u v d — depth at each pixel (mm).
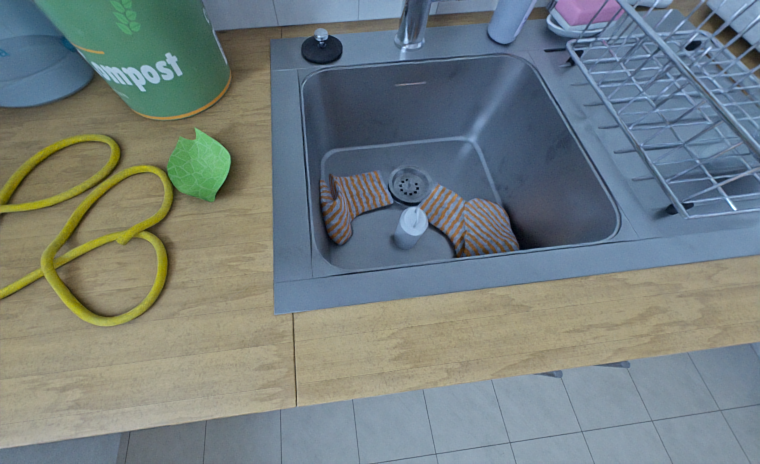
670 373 1060
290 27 456
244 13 435
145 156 348
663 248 295
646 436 979
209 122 371
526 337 262
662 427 989
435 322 267
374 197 501
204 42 332
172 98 344
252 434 980
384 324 266
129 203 321
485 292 279
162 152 351
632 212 313
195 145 346
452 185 529
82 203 310
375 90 454
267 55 427
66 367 251
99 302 275
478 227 464
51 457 751
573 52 396
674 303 275
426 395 1029
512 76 444
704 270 288
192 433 981
